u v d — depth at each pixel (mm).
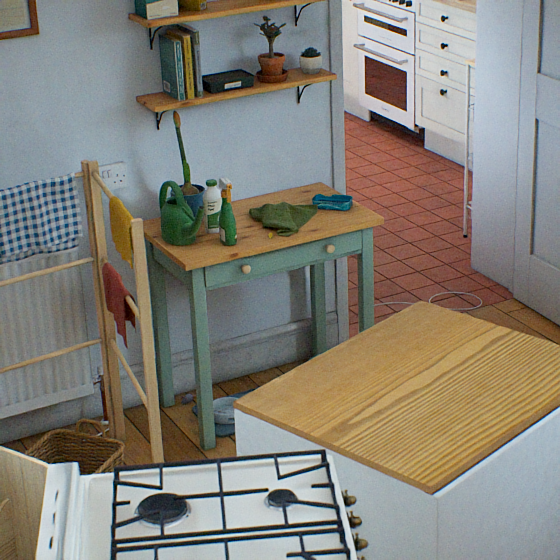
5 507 3497
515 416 3234
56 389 4683
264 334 5138
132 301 4119
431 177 7115
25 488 3447
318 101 4908
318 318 5136
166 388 4924
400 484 3034
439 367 3477
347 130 7924
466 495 3055
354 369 3485
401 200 6820
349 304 5705
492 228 5785
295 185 4987
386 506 3091
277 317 5157
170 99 4508
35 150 4465
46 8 4318
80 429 4832
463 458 3070
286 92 4832
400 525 3080
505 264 5759
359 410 3289
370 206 6761
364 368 3488
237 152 4824
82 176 4353
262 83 4642
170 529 2670
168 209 4466
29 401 4646
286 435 3256
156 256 4681
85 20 4391
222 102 4726
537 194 5386
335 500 2713
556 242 5338
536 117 5258
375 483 3091
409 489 3019
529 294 5566
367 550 3189
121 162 4609
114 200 4051
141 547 2565
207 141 4752
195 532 2599
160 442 4118
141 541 2592
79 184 4581
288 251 4532
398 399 3331
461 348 3570
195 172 4772
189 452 4653
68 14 4358
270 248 4465
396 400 3327
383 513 3106
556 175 5243
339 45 4853
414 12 7246
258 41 4709
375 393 3363
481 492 3103
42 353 4609
